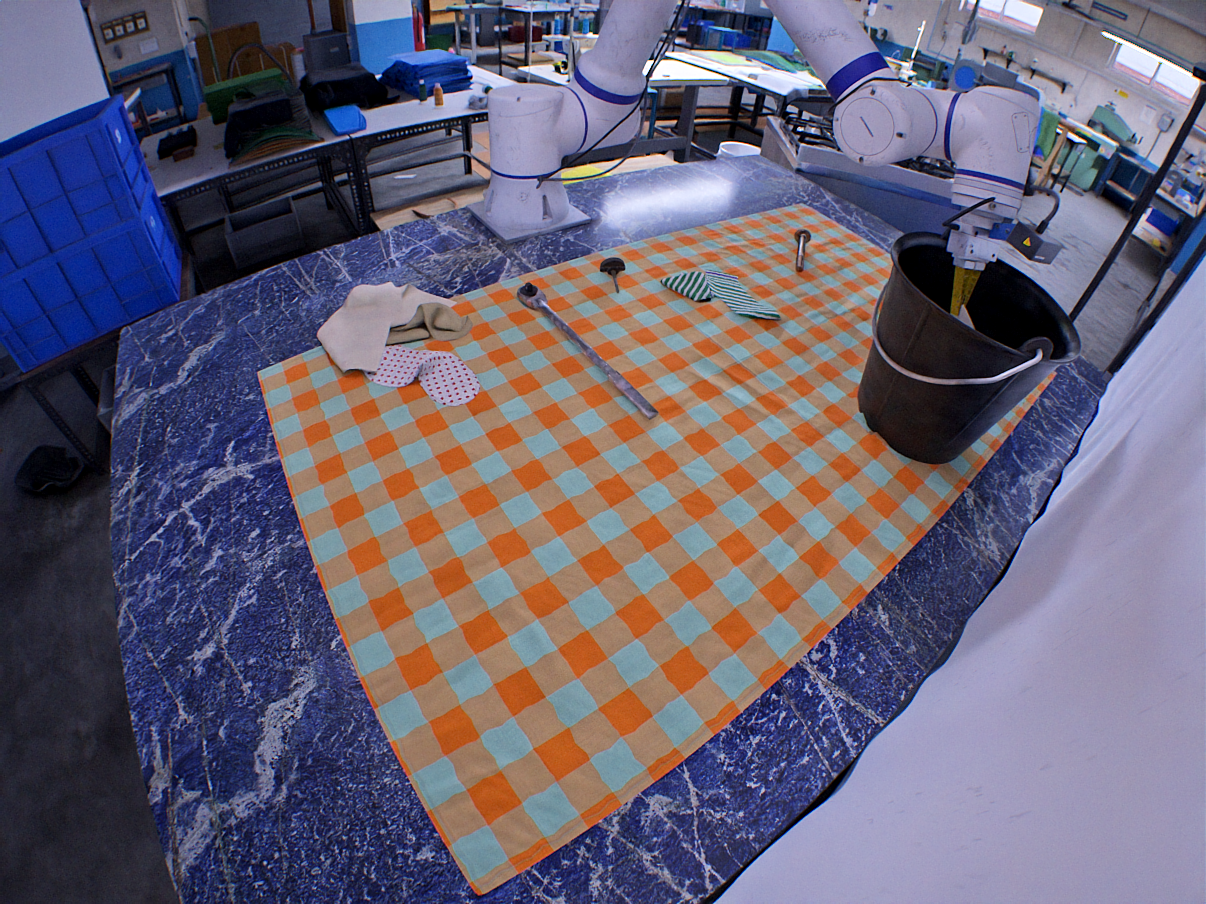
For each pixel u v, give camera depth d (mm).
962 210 612
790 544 646
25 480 1388
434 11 6554
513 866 391
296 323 862
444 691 495
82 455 1398
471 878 380
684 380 830
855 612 588
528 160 1002
